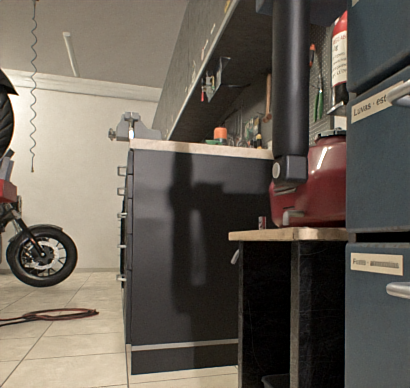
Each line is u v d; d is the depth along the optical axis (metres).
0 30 4.670
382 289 0.462
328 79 1.729
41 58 5.380
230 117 3.233
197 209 1.524
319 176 0.705
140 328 1.454
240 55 2.382
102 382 1.370
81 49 5.117
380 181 0.468
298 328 0.632
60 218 6.012
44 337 1.998
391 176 0.449
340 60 1.416
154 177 1.475
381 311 0.463
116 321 2.409
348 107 0.535
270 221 1.617
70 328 2.207
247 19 1.996
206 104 3.239
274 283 0.942
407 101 0.402
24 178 5.867
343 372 0.656
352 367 0.519
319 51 1.810
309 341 0.637
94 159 6.169
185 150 1.511
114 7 4.190
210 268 1.537
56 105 6.009
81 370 1.495
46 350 1.763
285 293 0.950
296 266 0.639
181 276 1.502
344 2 0.574
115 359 1.636
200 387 1.330
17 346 1.825
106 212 6.216
